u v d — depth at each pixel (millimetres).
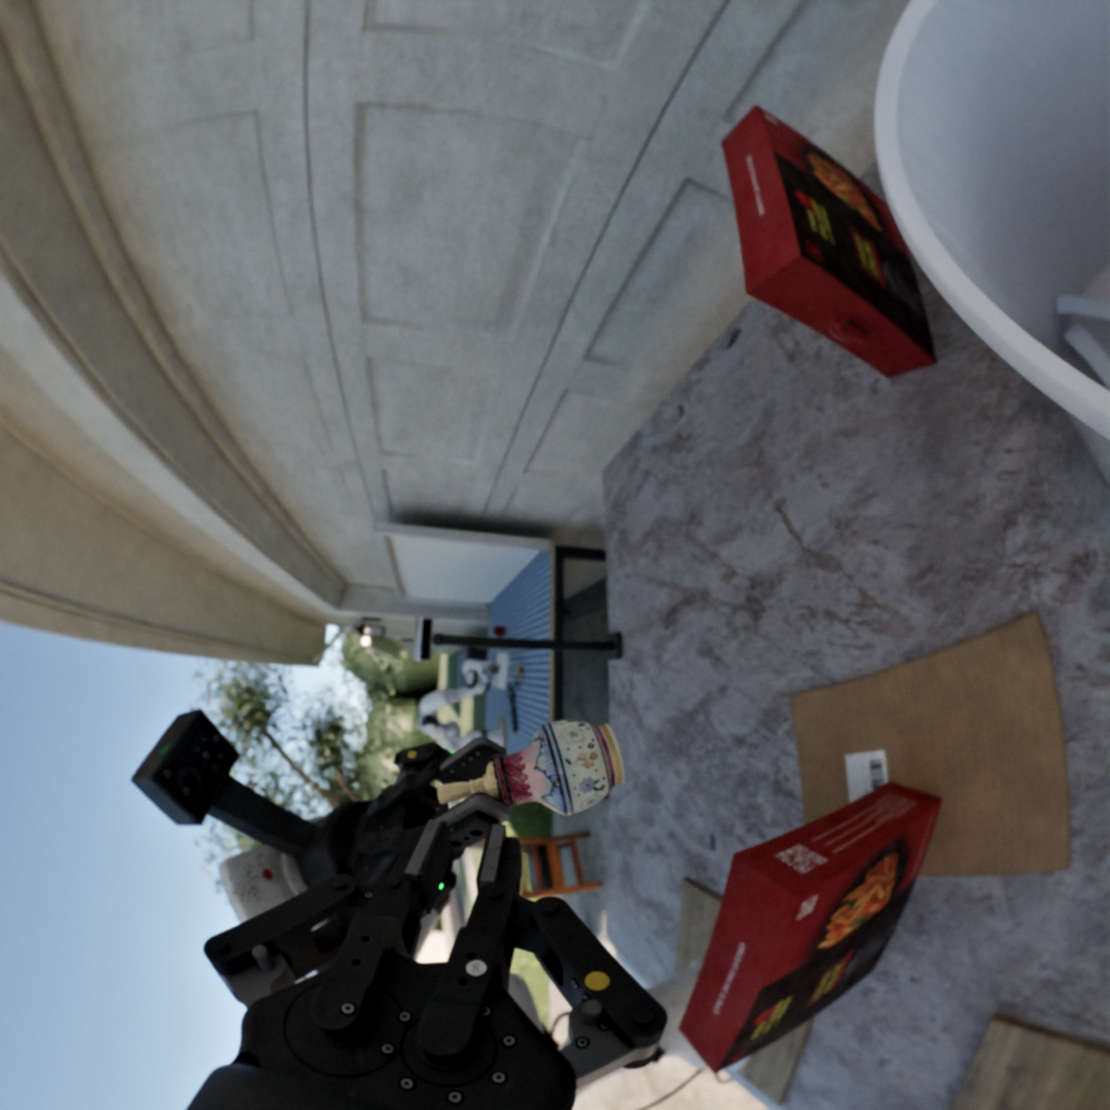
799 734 396
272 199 456
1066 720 127
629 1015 58
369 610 3483
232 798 193
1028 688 165
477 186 507
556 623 1827
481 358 927
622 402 1101
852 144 328
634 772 751
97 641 1089
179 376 787
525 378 1001
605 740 197
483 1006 61
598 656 3064
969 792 191
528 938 95
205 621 2069
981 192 83
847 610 366
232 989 54
